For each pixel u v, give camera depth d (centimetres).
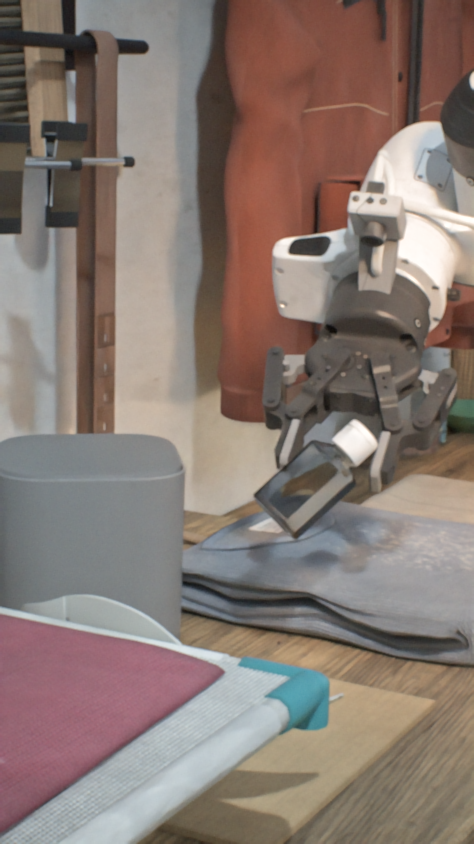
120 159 115.9
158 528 102.1
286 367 110.9
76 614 81.0
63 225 114.2
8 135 105.7
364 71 156.1
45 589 101.7
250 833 81.9
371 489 104.3
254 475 184.2
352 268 114.8
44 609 82.6
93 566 101.8
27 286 140.1
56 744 63.8
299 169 148.5
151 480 101.2
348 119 154.6
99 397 130.1
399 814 85.5
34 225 139.9
